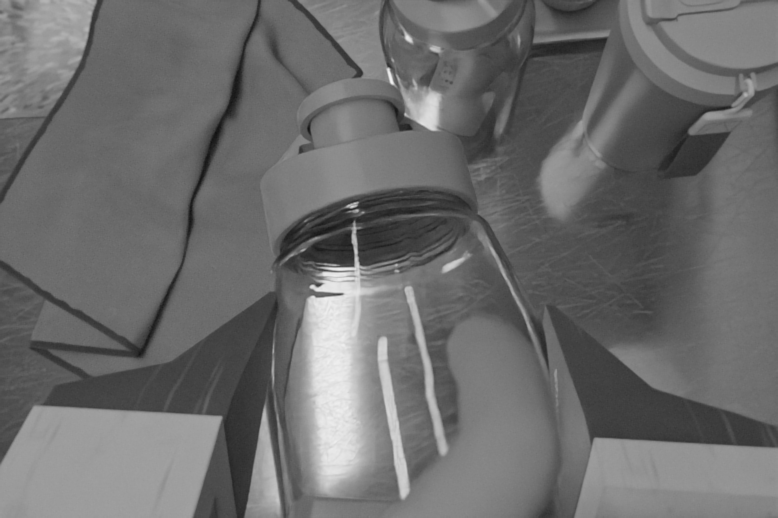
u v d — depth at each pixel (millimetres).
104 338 549
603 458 145
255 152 557
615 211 528
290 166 215
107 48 555
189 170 543
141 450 145
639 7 349
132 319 535
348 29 564
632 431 153
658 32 341
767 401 502
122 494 137
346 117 222
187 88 555
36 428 149
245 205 543
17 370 555
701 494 139
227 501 160
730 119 362
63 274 550
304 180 211
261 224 546
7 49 587
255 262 547
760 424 155
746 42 332
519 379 51
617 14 377
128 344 528
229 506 162
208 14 564
